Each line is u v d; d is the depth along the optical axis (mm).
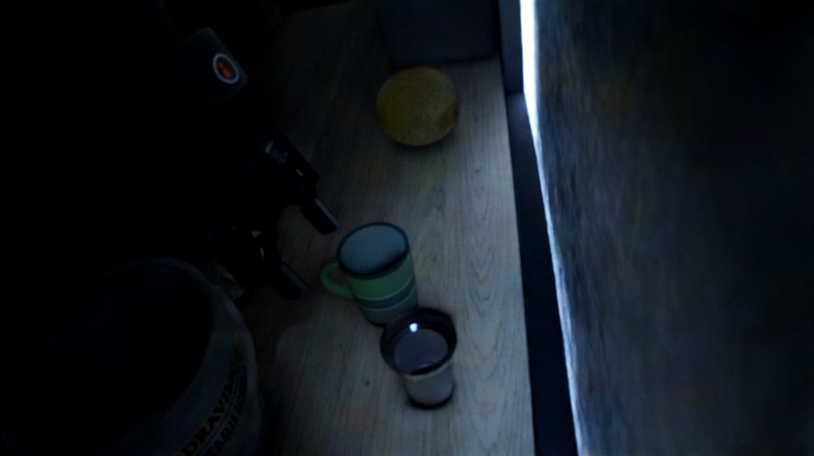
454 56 1136
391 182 890
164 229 913
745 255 148
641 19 235
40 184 1126
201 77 360
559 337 615
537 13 742
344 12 1530
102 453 383
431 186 863
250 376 534
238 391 514
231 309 566
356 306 707
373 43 1324
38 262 913
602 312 394
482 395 580
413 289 655
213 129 393
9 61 367
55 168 1167
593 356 448
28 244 962
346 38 1380
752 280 144
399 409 586
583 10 380
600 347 410
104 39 338
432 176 882
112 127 1264
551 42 603
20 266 915
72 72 357
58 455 393
